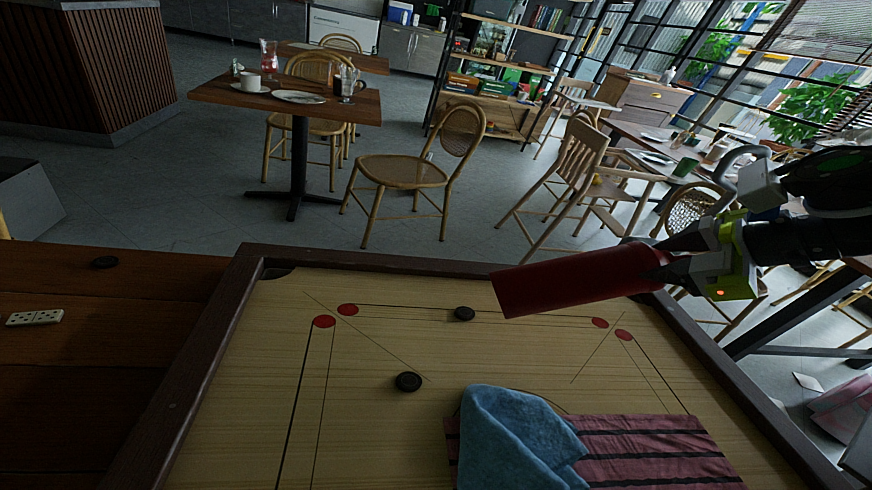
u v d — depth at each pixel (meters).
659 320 0.683
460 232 2.280
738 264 0.363
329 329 0.521
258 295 0.550
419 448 0.403
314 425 0.403
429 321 0.571
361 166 1.817
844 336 2.094
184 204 1.980
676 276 0.405
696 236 0.449
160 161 2.331
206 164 2.412
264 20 5.806
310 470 0.365
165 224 1.806
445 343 0.539
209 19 5.742
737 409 0.535
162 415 0.366
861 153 0.310
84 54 2.007
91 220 1.728
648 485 0.415
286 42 3.002
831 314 2.278
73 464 0.371
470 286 0.664
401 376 0.469
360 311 0.562
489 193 2.876
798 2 2.932
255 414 0.401
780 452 0.484
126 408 0.425
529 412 0.433
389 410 0.434
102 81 2.170
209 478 0.344
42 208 1.580
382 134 3.616
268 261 0.609
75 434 0.394
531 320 0.617
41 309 0.513
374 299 0.590
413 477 0.377
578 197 1.782
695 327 0.655
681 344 0.636
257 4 5.657
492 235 2.323
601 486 0.404
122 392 0.439
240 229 1.886
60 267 0.582
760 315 2.117
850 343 1.880
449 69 6.701
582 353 0.573
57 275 0.568
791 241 0.349
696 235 0.449
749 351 1.610
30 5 1.822
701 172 1.909
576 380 0.525
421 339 0.537
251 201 2.132
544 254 2.245
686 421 0.499
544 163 3.806
